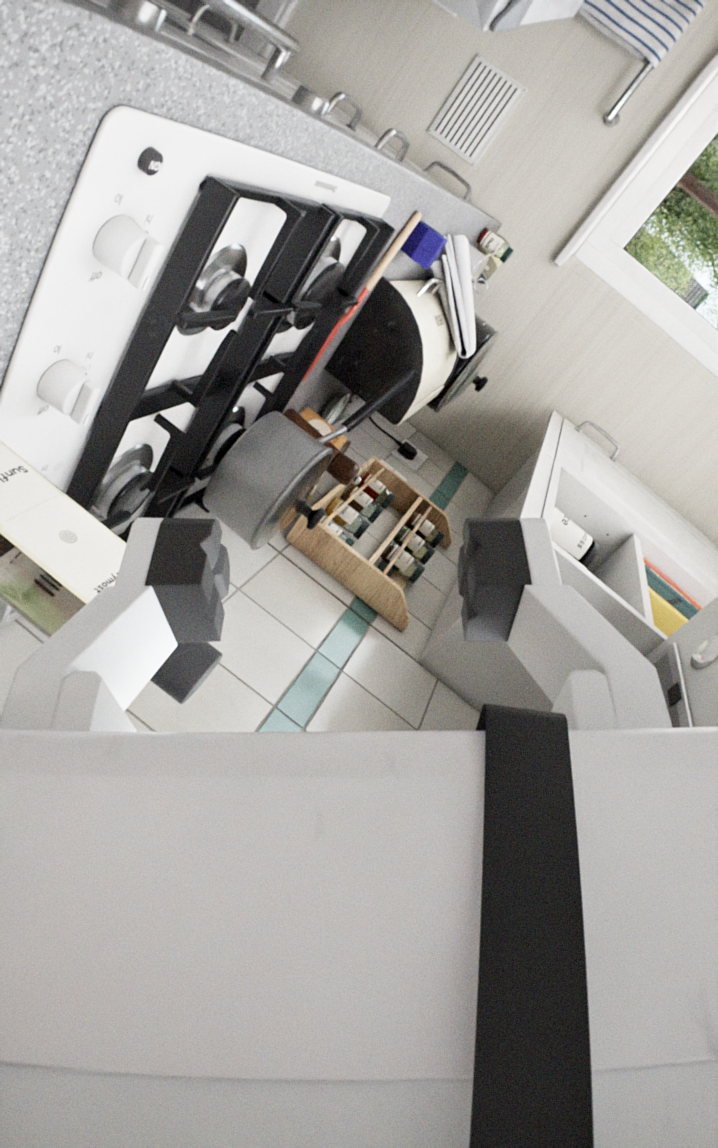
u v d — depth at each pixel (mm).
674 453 1849
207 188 471
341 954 68
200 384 653
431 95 1638
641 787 79
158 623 114
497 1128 51
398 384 954
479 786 79
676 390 1779
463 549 128
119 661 108
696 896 71
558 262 1699
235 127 467
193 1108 61
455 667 1140
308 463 876
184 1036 63
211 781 79
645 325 1733
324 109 719
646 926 70
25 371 452
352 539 1320
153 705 772
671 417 1812
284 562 1128
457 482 1910
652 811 77
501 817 74
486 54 1560
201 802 77
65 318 450
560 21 1482
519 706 1136
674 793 79
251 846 75
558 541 1348
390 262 1085
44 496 348
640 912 71
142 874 72
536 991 60
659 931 69
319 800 78
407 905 71
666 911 71
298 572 1131
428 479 1791
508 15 838
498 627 120
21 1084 61
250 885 72
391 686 1062
